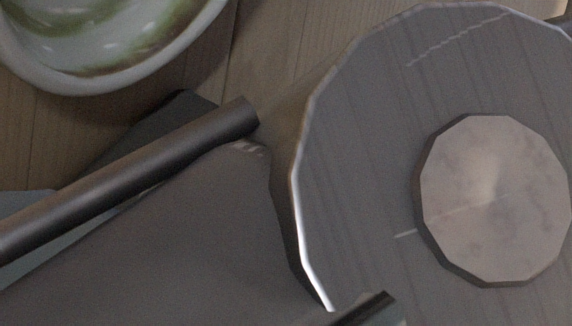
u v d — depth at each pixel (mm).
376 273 62
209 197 64
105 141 346
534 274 65
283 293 61
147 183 68
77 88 289
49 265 63
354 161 63
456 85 67
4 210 119
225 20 373
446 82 67
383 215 63
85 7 302
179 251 62
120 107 346
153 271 61
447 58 67
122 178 67
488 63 68
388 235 63
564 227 66
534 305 65
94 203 67
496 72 68
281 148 64
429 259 63
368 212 63
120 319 59
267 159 65
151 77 353
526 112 68
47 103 320
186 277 61
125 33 309
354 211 62
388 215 63
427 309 63
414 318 62
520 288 65
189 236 62
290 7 400
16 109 312
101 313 60
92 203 67
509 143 66
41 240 65
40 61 278
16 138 315
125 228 64
